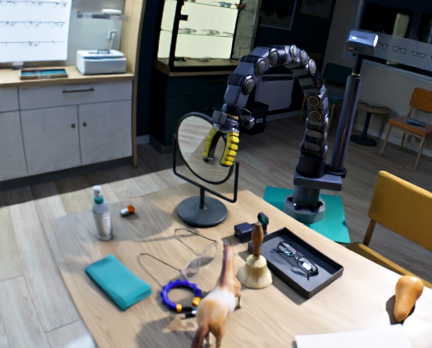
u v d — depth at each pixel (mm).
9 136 1125
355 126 4477
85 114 1633
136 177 1956
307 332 518
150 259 563
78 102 1569
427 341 543
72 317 750
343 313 590
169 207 769
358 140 3967
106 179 1783
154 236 639
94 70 1651
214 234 731
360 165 3283
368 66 4324
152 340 375
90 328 327
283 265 692
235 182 747
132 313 409
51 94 1377
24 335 506
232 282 467
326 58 4632
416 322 596
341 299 631
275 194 1284
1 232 854
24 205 1134
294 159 3057
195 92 2522
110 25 1932
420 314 622
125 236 594
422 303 659
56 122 1438
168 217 728
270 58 760
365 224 2235
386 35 4335
